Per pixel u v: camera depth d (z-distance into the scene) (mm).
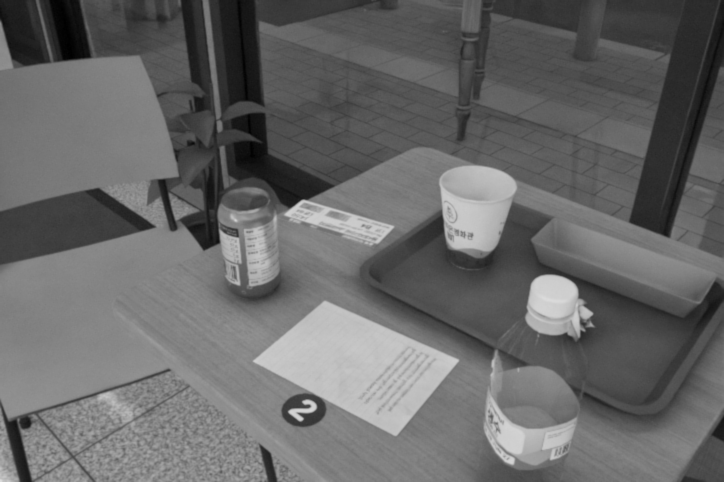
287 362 736
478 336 744
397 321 795
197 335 772
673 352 751
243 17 1854
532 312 495
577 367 730
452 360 741
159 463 1510
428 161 1137
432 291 838
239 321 793
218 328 782
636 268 863
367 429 661
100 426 1595
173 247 1393
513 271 874
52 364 1114
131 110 1328
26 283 1293
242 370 726
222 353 748
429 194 1044
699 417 677
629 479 616
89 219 2340
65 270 1333
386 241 935
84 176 1343
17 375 1086
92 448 1542
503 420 534
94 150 1334
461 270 875
